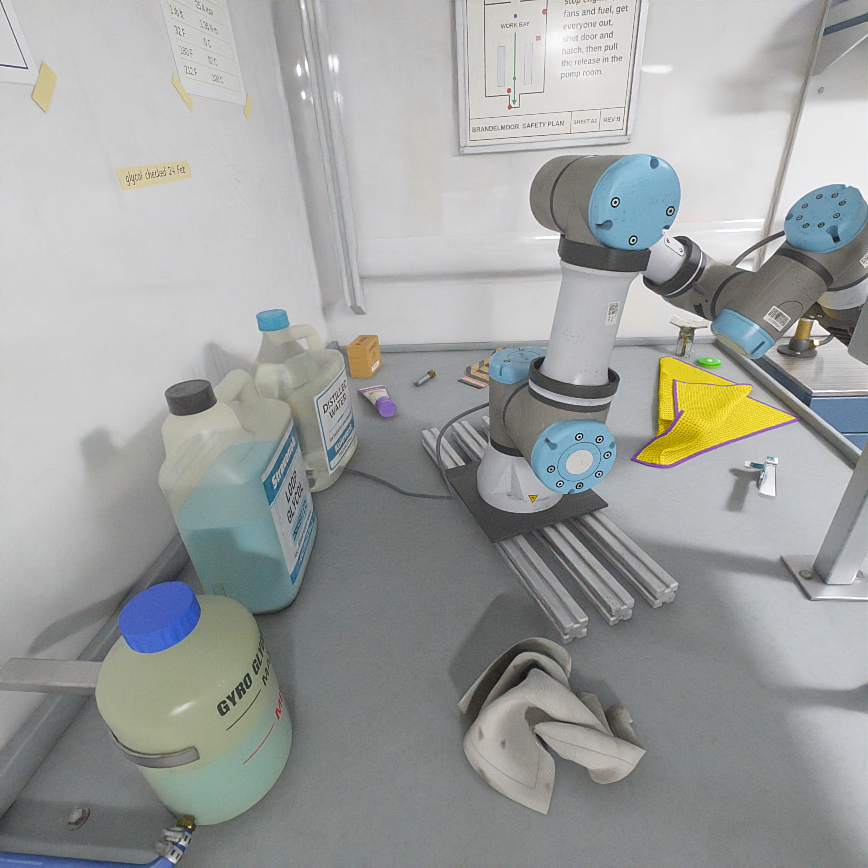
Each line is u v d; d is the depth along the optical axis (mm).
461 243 1223
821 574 594
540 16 992
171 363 698
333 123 1060
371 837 403
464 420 1009
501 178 1148
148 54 656
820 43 964
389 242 1240
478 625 575
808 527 681
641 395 1057
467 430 917
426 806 420
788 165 1070
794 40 980
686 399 1012
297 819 418
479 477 722
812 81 995
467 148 1115
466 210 1189
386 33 1033
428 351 1368
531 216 1183
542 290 1268
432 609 600
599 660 527
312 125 1128
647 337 1299
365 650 556
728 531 684
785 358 1140
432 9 1006
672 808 408
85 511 549
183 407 483
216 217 816
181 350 721
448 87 1070
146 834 415
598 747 395
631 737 442
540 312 1297
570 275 465
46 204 504
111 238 590
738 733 455
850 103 1007
